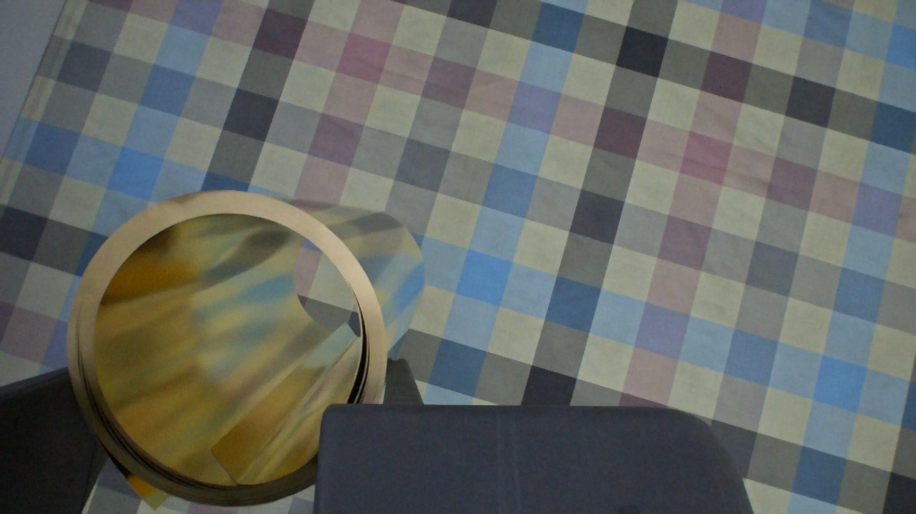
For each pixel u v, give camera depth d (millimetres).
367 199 528
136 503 495
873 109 544
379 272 135
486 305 518
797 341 518
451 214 527
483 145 535
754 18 553
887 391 514
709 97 543
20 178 526
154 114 534
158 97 536
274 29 545
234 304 197
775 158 537
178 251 141
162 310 148
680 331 518
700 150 537
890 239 530
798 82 546
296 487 122
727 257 526
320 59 542
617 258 525
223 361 175
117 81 537
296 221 118
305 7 548
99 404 120
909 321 522
